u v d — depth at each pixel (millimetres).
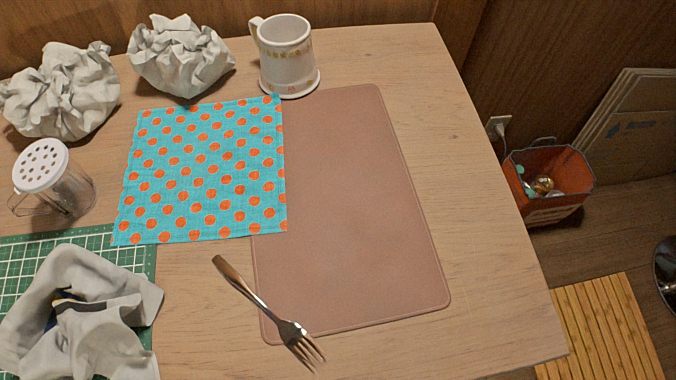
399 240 466
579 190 1188
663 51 878
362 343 407
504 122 1088
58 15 567
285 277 439
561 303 1162
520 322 420
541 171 1331
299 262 449
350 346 405
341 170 515
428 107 580
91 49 478
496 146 1225
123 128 548
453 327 417
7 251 439
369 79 607
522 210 1131
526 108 1053
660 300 1180
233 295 429
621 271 1237
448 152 538
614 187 1417
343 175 511
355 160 524
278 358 397
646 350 1082
